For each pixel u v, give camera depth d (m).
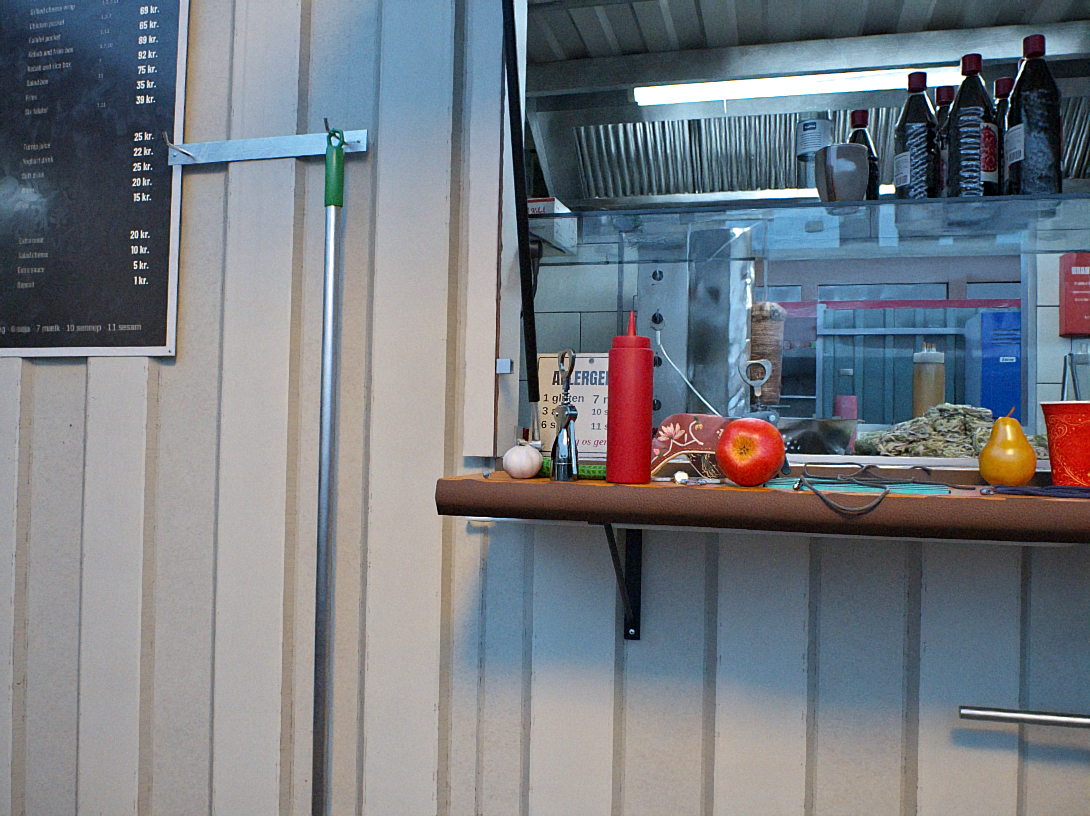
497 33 1.394
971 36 2.908
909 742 1.231
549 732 1.348
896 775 1.239
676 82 3.169
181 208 1.559
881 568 1.253
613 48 3.162
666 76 3.160
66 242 1.594
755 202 3.640
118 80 1.576
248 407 1.493
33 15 1.630
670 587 1.326
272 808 1.461
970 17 2.840
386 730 1.414
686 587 1.320
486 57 1.397
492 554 1.397
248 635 1.481
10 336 1.620
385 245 1.439
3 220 1.632
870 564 1.257
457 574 1.411
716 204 3.687
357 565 1.454
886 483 1.089
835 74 3.061
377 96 1.460
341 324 1.474
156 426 1.556
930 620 1.218
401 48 1.442
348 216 1.477
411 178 1.431
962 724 1.203
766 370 1.221
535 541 1.363
